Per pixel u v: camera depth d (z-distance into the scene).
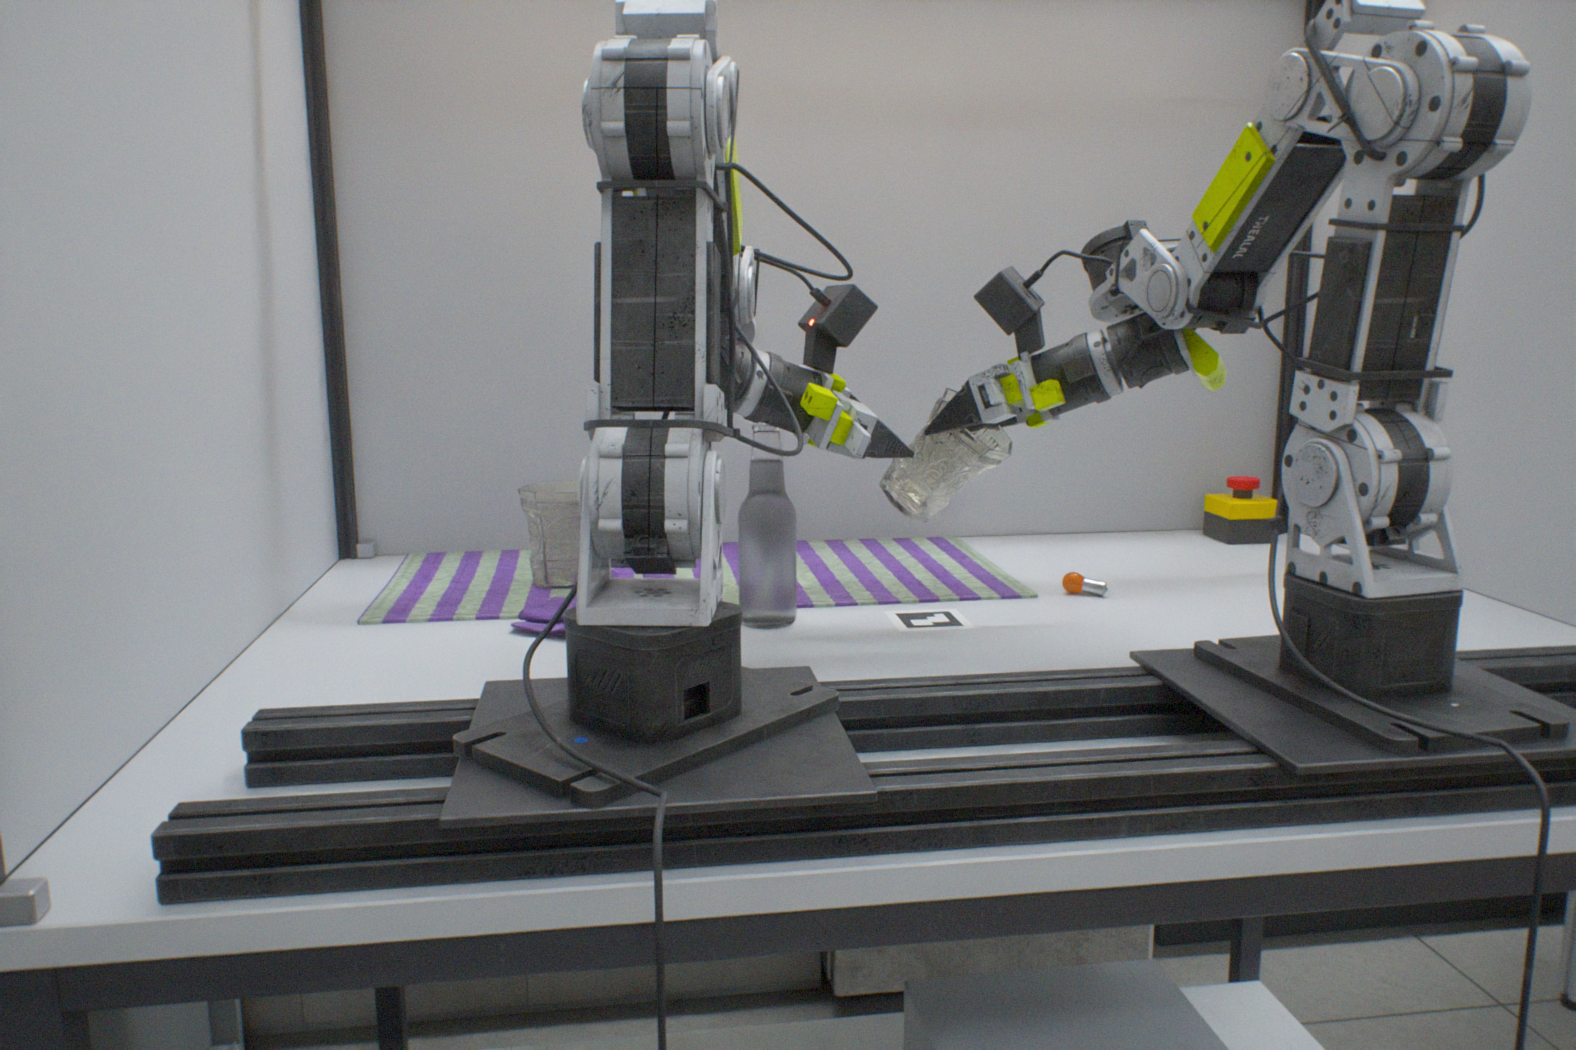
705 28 0.762
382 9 1.360
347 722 0.771
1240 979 1.705
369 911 0.624
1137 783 0.689
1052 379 1.028
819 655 1.052
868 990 1.998
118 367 0.818
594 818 0.627
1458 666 0.862
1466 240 1.268
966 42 1.460
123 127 0.838
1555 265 1.149
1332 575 0.775
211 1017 1.802
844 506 1.541
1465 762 0.697
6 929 0.599
